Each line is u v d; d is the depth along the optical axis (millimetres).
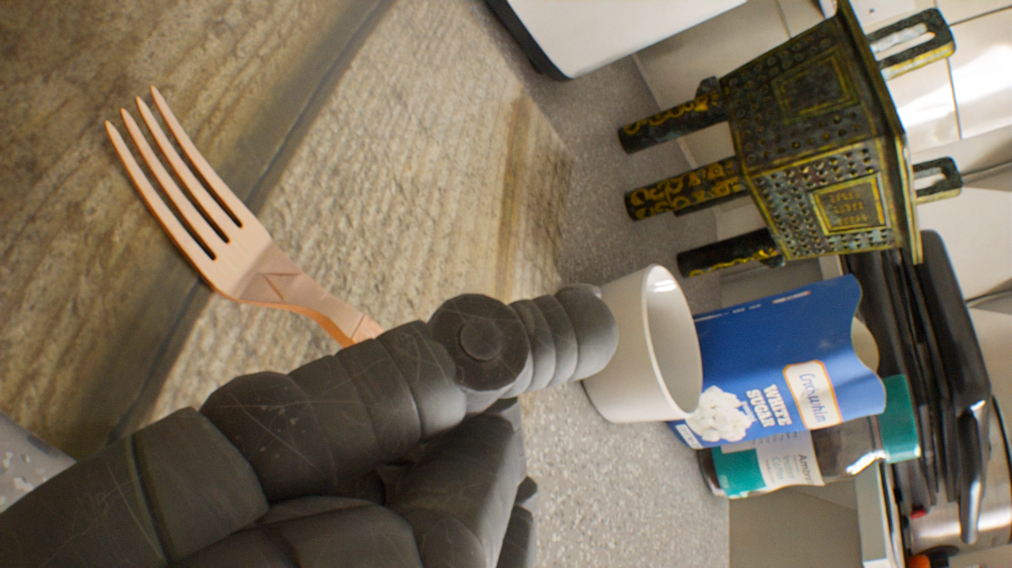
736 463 470
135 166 150
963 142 632
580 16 361
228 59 192
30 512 60
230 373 168
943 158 499
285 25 218
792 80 432
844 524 1169
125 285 147
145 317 150
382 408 88
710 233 718
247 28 201
